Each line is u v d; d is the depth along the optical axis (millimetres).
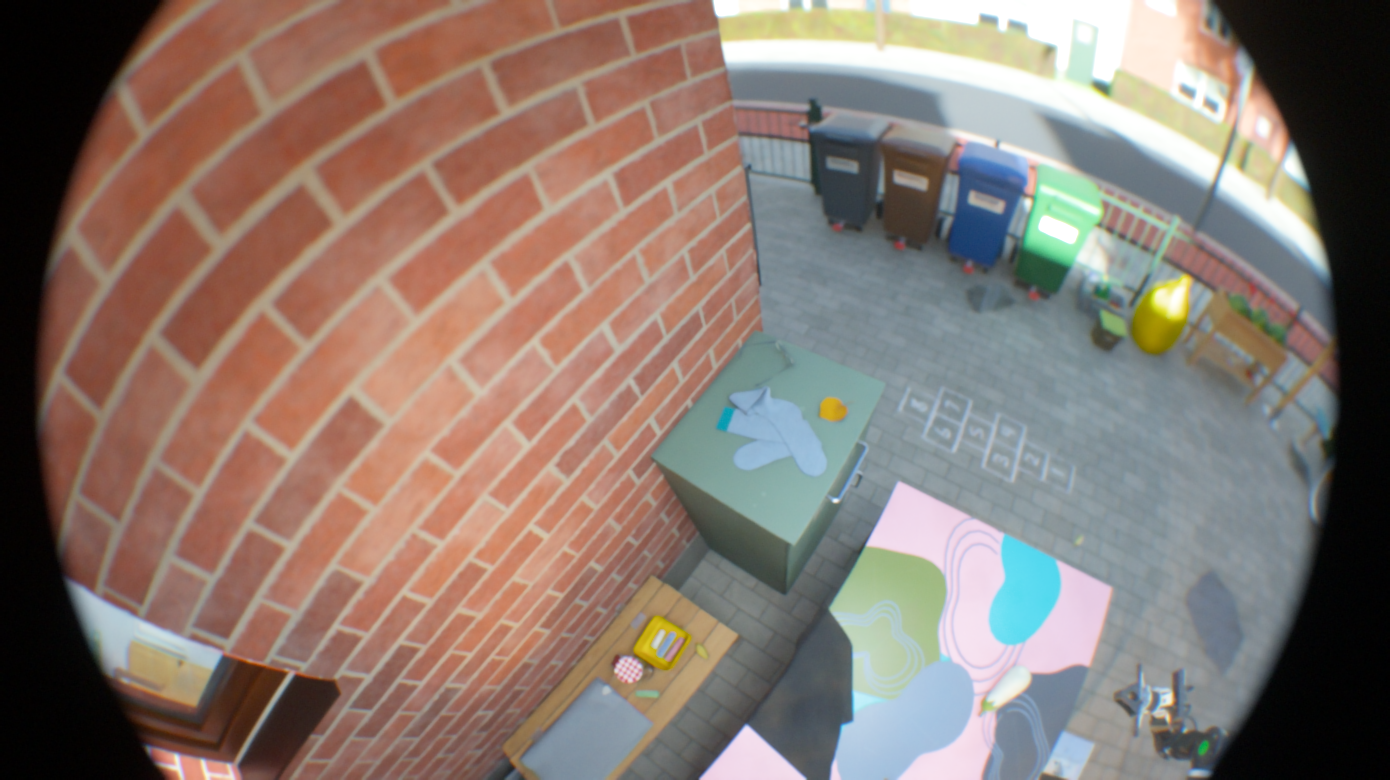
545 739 1026
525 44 392
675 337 939
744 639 1556
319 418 385
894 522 1073
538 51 409
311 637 418
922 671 802
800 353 1161
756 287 1157
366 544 486
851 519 1777
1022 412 1846
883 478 1857
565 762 987
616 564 1161
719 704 1398
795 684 868
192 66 107
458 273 481
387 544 519
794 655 947
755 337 1233
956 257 2680
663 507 1252
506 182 479
